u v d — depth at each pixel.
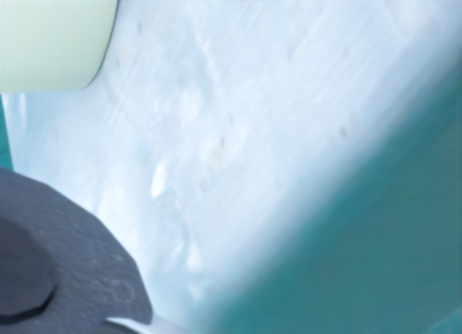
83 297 0.065
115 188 0.153
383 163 0.095
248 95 0.111
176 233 0.132
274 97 0.105
